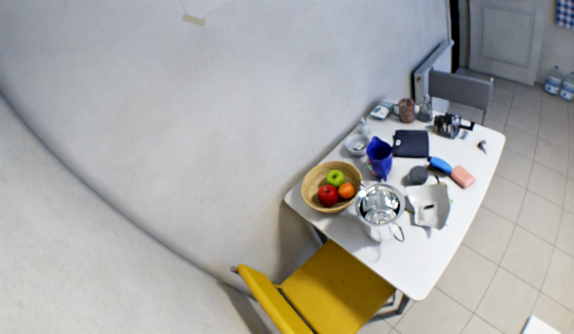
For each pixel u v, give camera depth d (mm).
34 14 265
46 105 370
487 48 1791
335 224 790
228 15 562
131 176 581
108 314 270
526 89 1616
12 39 251
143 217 648
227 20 568
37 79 333
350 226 762
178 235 753
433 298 1025
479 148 732
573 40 928
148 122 559
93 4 349
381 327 1043
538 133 1285
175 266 673
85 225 386
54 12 296
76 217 371
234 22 582
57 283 217
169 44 508
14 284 143
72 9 322
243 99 708
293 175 985
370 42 950
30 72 315
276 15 645
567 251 715
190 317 492
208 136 687
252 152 811
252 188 877
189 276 707
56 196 343
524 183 1141
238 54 634
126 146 543
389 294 773
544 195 1005
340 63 891
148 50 482
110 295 310
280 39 692
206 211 789
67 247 289
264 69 706
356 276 875
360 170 907
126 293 356
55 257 246
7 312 110
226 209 840
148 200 640
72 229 334
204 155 704
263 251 1072
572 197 858
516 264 886
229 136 732
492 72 1920
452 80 1009
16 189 235
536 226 935
